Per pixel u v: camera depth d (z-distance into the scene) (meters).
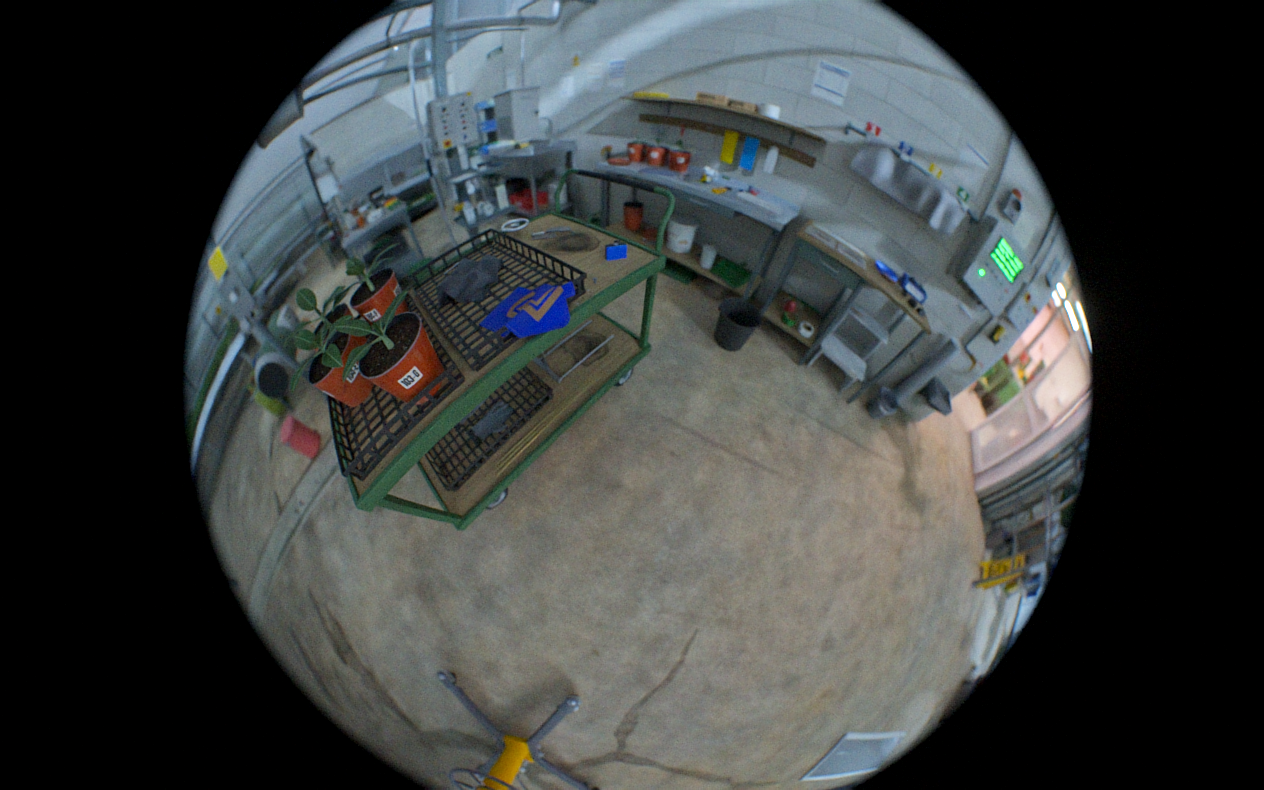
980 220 0.387
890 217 0.940
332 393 0.388
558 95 1.588
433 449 0.924
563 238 0.934
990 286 0.510
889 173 0.717
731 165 1.436
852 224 1.168
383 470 0.404
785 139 1.061
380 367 0.392
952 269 0.759
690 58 0.882
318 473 0.929
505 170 2.049
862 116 0.609
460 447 0.947
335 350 0.356
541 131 2.065
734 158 1.381
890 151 0.610
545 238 0.933
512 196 2.487
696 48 0.791
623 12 0.629
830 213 1.229
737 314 1.732
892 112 0.444
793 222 1.458
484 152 2.084
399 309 0.617
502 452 0.963
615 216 2.470
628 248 0.909
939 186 0.501
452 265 0.823
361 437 0.441
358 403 0.478
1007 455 0.774
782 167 1.224
